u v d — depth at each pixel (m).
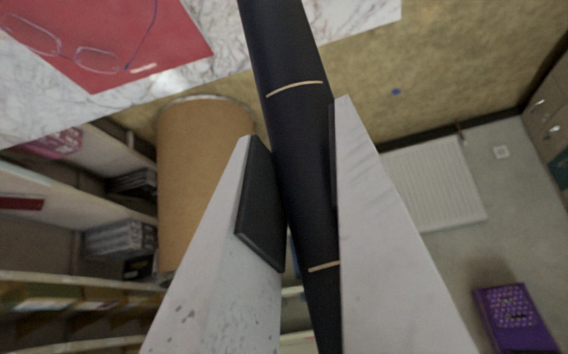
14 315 1.485
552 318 2.057
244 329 0.071
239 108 1.947
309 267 0.086
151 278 1.985
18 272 1.262
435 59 1.880
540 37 1.853
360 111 2.244
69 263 1.866
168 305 0.070
